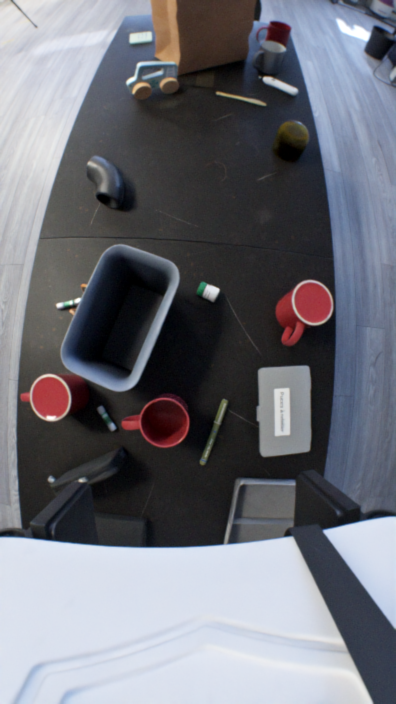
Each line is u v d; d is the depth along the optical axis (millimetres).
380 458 1266
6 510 1210
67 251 580
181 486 538
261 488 537
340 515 69
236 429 551
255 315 572
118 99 625
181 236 585
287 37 602
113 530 500
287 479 538
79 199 592
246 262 582
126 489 536
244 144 613
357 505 69
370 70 1560
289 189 602
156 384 557
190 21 456
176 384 557
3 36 1589
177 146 609
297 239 590
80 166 601
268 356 565
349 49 1589
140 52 652
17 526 1202
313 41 1578
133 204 592
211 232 587
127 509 532
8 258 1336
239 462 545
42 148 1406
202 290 548
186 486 539
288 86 618
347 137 1448
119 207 591
